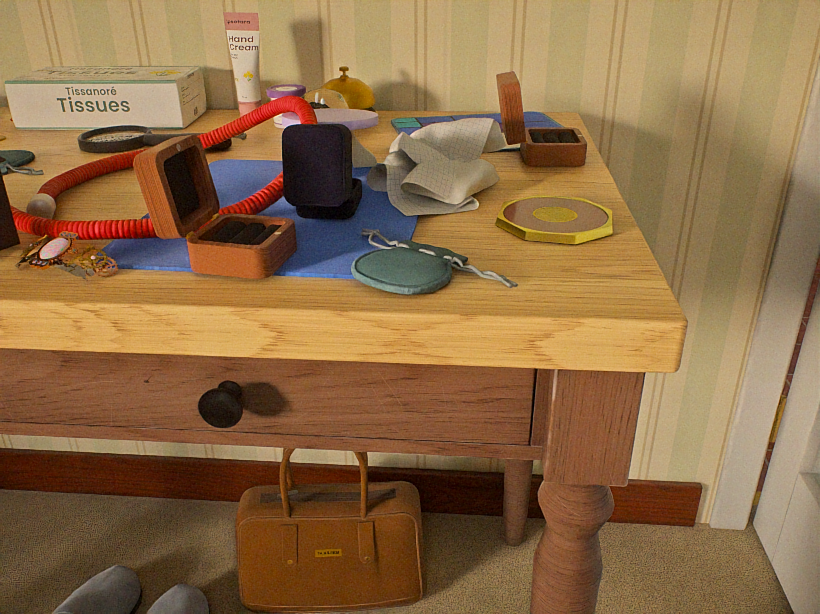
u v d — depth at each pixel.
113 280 0.544
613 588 1.221
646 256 0.573
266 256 0.529
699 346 1.188
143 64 1.060
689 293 1.148
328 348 0.510
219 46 1.039
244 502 1.118
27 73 0.983
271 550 1.105
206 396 0.550
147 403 0.593
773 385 1.191
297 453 1.362
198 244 0.533
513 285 0.527
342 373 0.564
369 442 0.594
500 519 1.365
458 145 0.732
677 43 0.985
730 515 1.319
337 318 0.498
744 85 1.002
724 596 1.204
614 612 1.178
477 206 0.673
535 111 1.042
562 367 0.500
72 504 1.412
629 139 1.048
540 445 0.581
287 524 1.089
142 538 1.331
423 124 0.949
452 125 0.731
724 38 0.977
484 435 0.578
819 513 1.090
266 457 1.372
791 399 1.194
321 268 0.551
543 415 0.567
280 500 1.115
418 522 1.118
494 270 0.553
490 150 0.755
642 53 0.994
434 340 0.499
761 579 1.235
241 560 1.124
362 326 0.499
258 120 0.799
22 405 0.605
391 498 1.121
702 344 1.186
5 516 1.385
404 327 0.497
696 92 1.011
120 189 0.734
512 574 1.249
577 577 0.618
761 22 0.964
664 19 0.973
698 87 1.008
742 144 1.038
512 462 1.215
